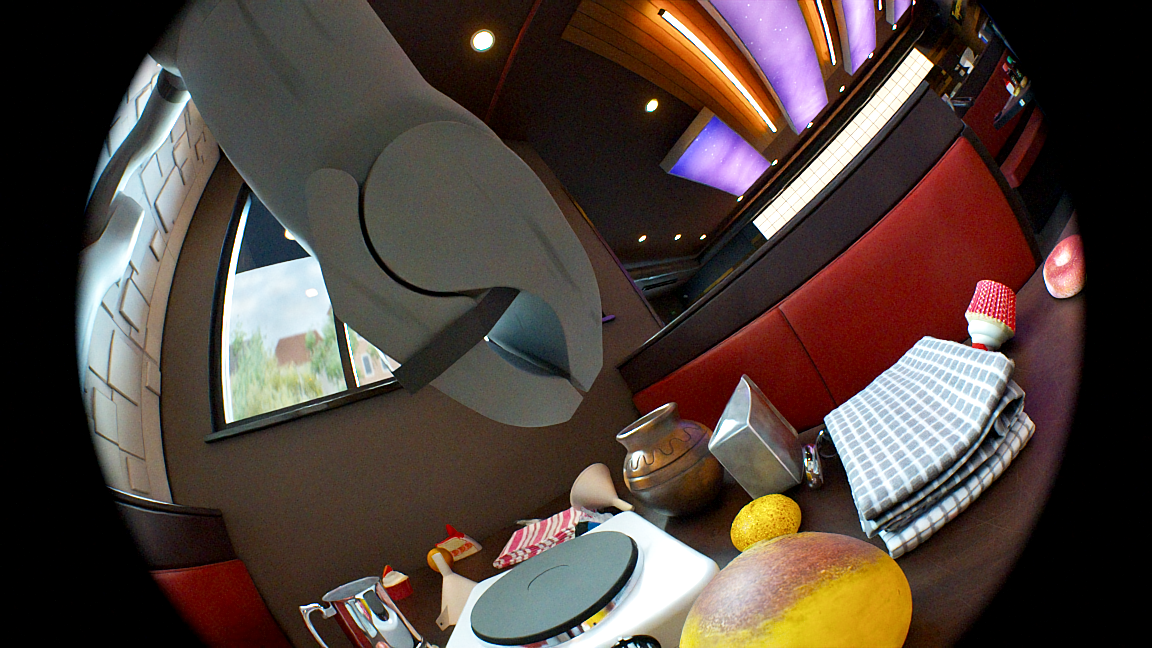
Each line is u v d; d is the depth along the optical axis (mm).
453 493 728
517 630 137
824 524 155
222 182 686
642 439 364
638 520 297
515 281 80
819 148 4398
